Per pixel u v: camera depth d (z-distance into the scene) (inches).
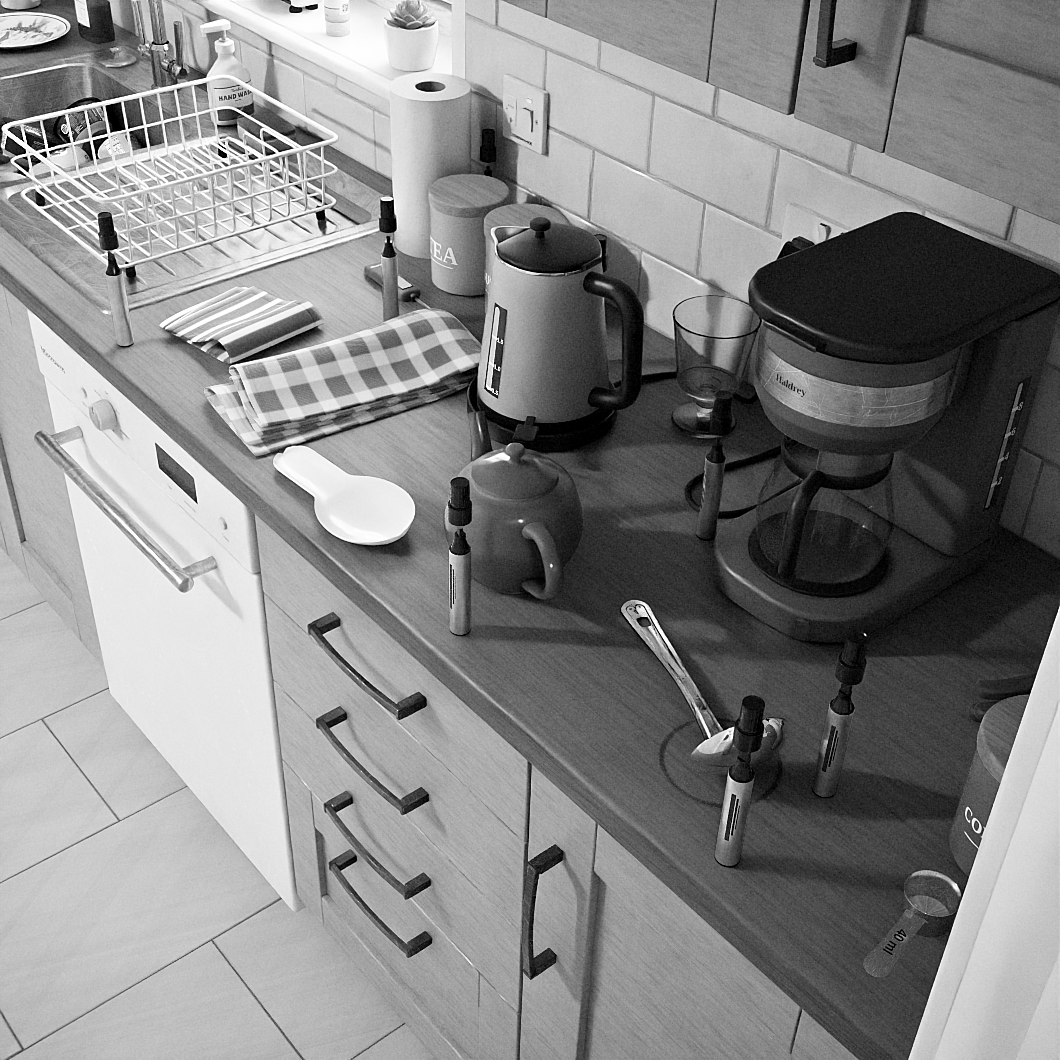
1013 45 38.58
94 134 100.81
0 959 83.65
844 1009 41.26
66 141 101.50
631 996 53.82
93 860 89.69
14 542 101.29
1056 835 22.37
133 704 91.94
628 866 49.41
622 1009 54.82
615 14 49.46
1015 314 48.77
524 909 53.73
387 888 68.74
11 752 96.89
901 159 42.36
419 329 68.91
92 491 73.95
